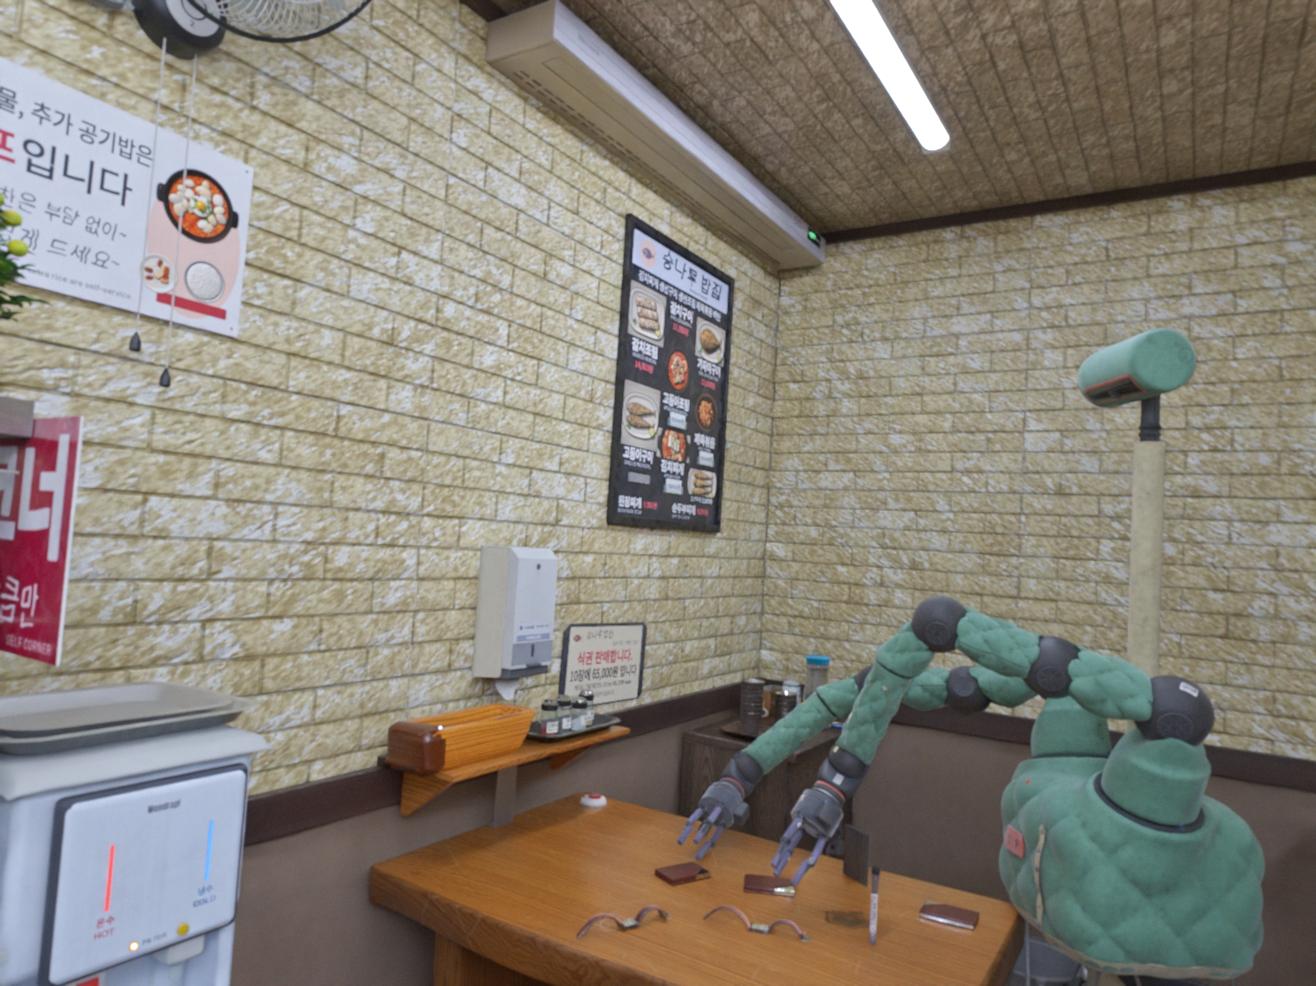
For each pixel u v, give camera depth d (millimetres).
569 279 2209
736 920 1523
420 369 1794
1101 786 1470
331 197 1603
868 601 3016
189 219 1374
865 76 2134
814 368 3194
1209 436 2516
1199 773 1357
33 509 841
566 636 2226
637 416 2469
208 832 1016
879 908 1613
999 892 2717
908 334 3016
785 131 2440
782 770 2525
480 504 1953
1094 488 2665
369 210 1676
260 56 1477
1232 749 2410
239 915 1479
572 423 2244
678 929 1474
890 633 2965
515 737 1804
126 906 940
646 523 2504
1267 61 1971
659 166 2415
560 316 2183
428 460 1818
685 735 2702
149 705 1189
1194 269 2570
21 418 846
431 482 1830
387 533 1731
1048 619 2706
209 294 1404
